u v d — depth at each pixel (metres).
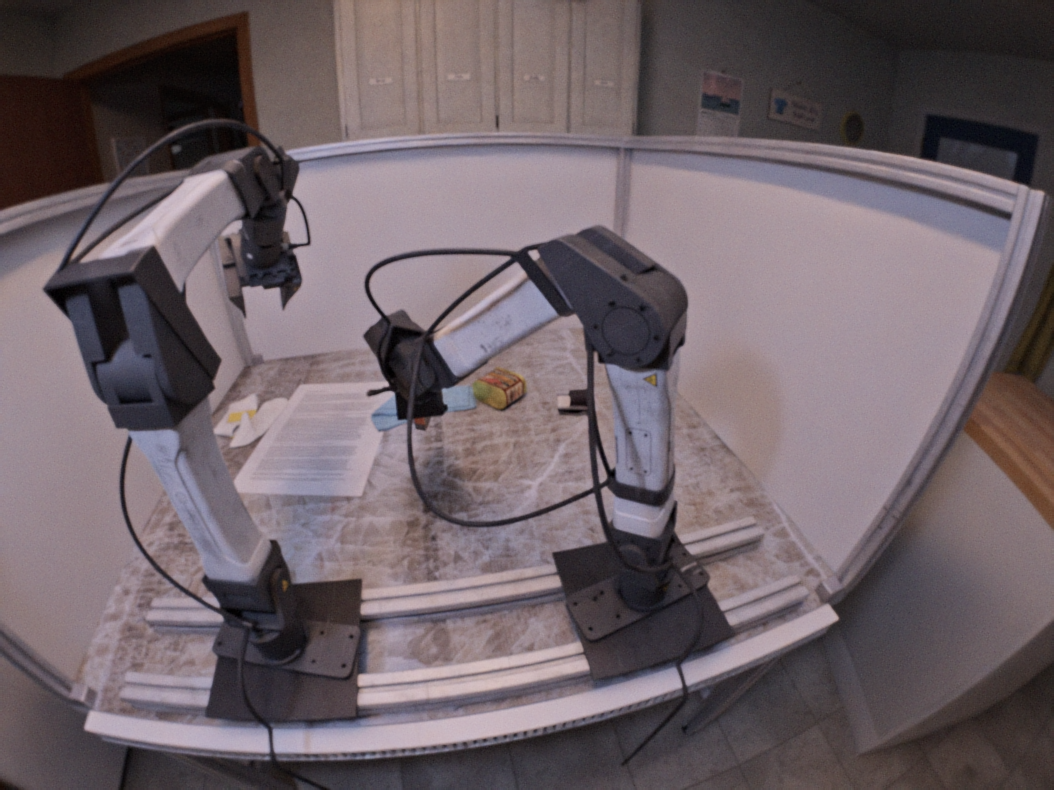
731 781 0.830
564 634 0.522
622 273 0.311
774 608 0.491
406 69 1.262
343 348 1.255
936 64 1.472
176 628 0.462
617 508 0.434
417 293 1.215
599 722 1.020
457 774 0.895
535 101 1.423
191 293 0.880
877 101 1.879
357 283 1.158
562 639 0.516
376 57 1.215
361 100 1.293
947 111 1.540
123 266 0.206
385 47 1.202
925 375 0.401
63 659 0.352
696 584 0.519
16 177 0.827
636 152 1.052
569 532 0.676
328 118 1.527
